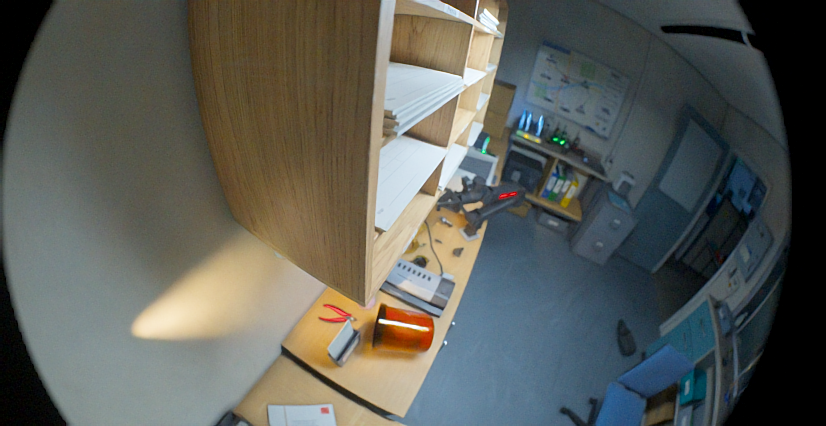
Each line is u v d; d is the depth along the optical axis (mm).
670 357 509
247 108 207
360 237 229
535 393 1178
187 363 335
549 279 1957
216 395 430
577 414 977
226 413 475
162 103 206
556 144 2165
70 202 102
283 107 183
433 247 1121
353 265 266
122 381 155
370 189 193
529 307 1734
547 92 2056
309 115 175
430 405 1161
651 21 842
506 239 2313
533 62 1973
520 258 2135
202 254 352
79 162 109
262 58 164
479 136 1686
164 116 217
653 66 1229
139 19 114
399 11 263
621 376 771
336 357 637
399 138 426
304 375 680
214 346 416
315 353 702
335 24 124
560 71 1866
